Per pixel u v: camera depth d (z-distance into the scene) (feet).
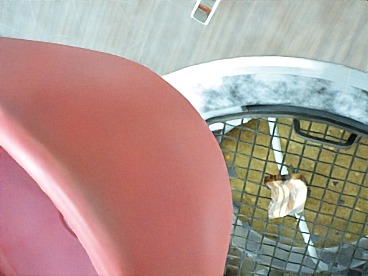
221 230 0.520
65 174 0.315
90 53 0.533
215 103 1.875
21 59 0.403
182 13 1.764
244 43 1.767
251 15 1.721
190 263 0.406
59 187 0.312
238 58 1.792
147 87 0.528
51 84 0.389
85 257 0.654
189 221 0.430
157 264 0.350
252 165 2.438
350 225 2.475
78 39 1.881
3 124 0.314
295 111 2.023
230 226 0.596
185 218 0.424
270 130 2.208
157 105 0.507
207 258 0.452
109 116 0.410
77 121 0.367
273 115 1.861
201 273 0.427
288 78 1.781
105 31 1.847
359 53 1.706
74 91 0.403
